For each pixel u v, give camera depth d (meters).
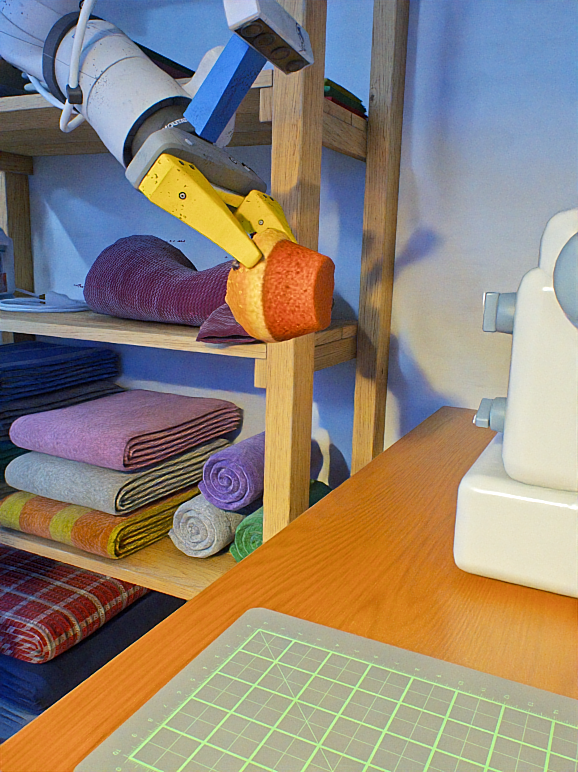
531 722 0.351
